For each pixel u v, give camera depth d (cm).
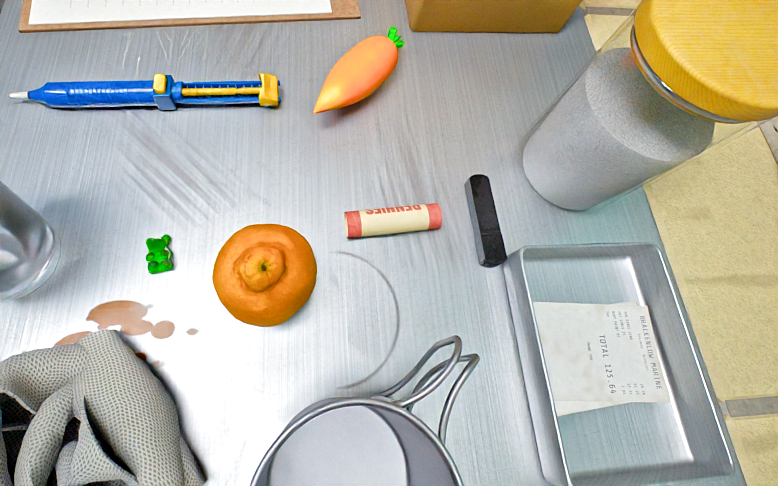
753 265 39.1
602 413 32.3
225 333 31.8
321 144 38.9
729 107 23.1
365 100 41.4
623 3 51.0
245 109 39.4
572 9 44.5
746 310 37.3
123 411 25.8
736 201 41.7
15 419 27.2
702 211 40.8
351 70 36.7
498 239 35.5
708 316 36.7
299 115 39.9
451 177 39.1
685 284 37.6
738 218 40.9
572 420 31.9
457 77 43.8
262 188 36.6
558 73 45.5
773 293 38.2
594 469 30.7
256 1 44.0
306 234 35.4
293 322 32.6
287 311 28.5
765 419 33.8
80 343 28.9
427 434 20.8
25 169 34.9
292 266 27.8
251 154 37.7
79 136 36.6
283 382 30.9
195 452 28.7
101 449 23.6
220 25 42.9
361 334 32.8
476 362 22.8
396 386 29.3
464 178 39.2
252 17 43.3
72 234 33.3
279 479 28.4
